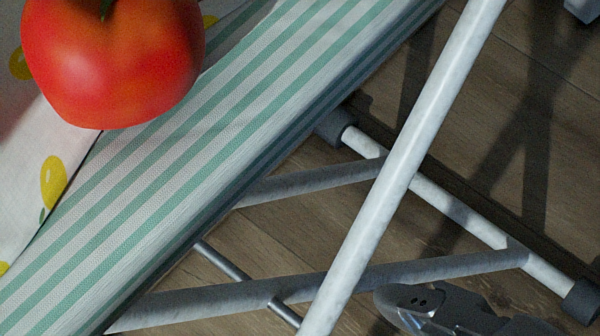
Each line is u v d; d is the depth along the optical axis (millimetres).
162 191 459
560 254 1432
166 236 455
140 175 463
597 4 1563
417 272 1152
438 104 843
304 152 1509
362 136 1480
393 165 864
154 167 465
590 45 1581
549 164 1493
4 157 467
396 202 875
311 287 988
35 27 433
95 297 441
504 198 1471
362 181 1487
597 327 1386
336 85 494
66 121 454
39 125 474
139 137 471
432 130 851
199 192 461
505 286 1413
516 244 1403
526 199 1470
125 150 469
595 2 1554
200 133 472
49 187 459
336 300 903
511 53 1577
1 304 437
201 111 477
